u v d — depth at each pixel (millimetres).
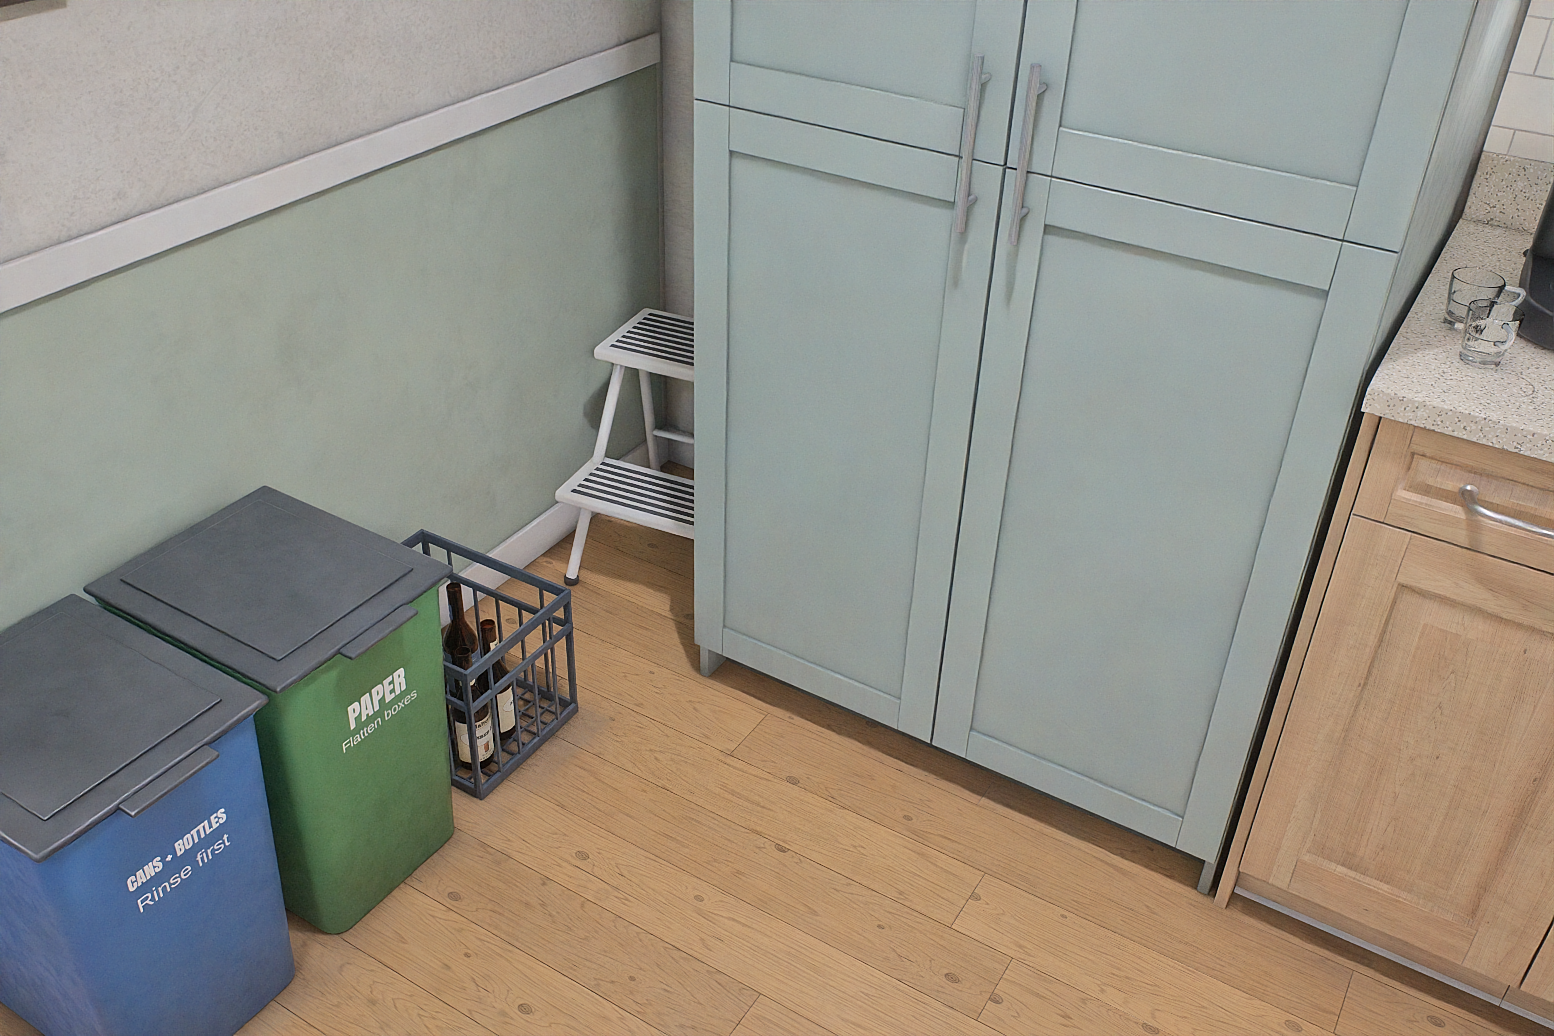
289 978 1929
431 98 2169
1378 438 1607
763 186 1927
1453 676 1696
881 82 1756
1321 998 1961
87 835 1513
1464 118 1663
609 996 1934
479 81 2249
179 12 1748
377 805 1965
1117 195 1651
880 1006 1931
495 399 2546
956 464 1963
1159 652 1934
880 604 2177
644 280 2844
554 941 2010
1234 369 1681
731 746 2362
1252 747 1944
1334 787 1871
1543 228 1746
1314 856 1940
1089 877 2138
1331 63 1465
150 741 1598
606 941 2013
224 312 1955
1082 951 2019
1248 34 1495
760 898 2087
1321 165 1518
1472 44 1459
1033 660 2063
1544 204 1943
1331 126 1494
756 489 2206
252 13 1841
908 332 1911
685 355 2574
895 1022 1910
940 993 1952
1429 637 1689
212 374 1972
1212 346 1683
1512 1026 1930
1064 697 2064
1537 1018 1933
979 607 2062
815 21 1766
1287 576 1765
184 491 1995
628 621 2644
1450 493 1595
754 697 2469
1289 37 1475
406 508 2428
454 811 2219
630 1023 1898
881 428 2014
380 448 2322
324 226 2063
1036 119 1661
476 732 2236
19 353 1707
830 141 1828
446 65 2175
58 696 1658
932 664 2167
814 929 2041
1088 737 2075
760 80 1842
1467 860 1806
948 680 2165
